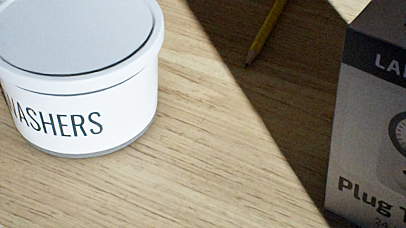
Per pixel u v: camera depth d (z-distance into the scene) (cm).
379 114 42.5
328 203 49.1
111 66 48.9
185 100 56.9
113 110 50.7
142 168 52.4
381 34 40.1
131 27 51.5
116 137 52.5
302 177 51.6
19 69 48.5
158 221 49.3
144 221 49.3
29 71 48.7
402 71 40.1
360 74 41.8
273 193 50.7
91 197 50.7
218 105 56.4
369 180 45.7
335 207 48.9
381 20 40.8
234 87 57.7
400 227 46.5
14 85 49.8
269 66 59.3
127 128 52.6
